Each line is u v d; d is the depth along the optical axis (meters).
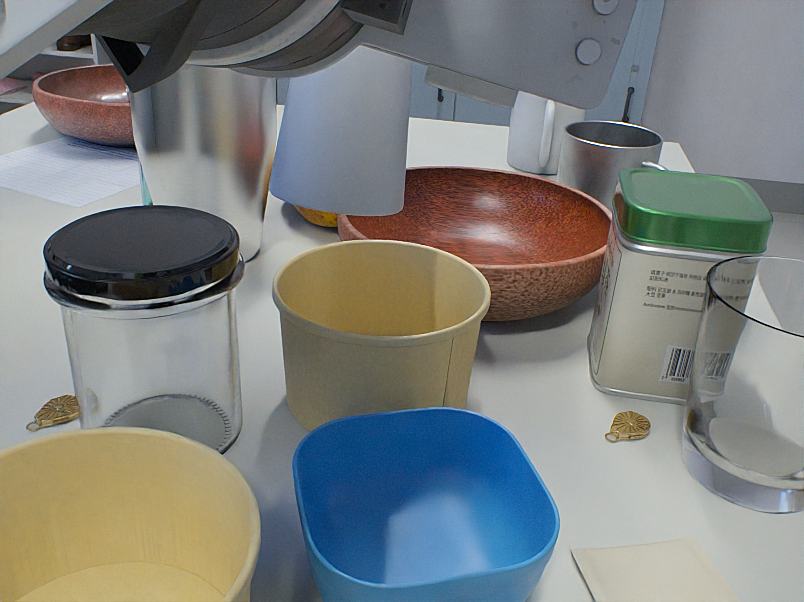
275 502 0.360
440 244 0.611
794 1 2.624
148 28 0.091
